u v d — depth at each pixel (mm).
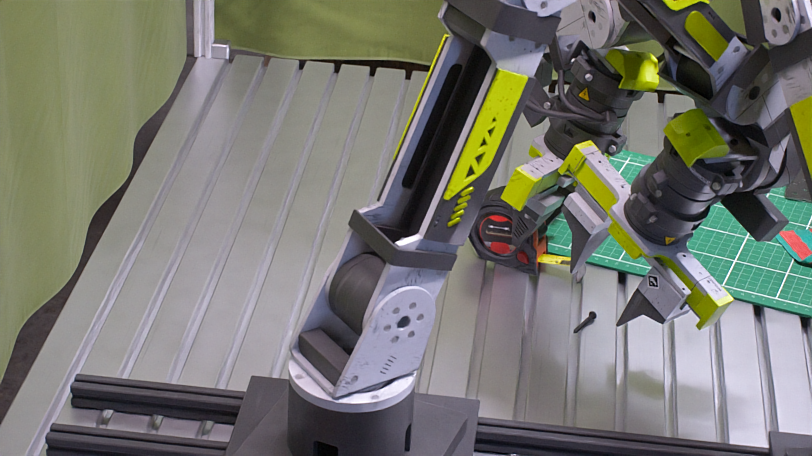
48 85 1470
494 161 1235
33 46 1432
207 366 1476
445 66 1246
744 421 1442
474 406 1398
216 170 1807
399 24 2016
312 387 1267
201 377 1462
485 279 1643
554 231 1698
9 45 1393
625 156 1844
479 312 1592
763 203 1468
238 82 1967
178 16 1944
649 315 1463
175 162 1799
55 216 1532
